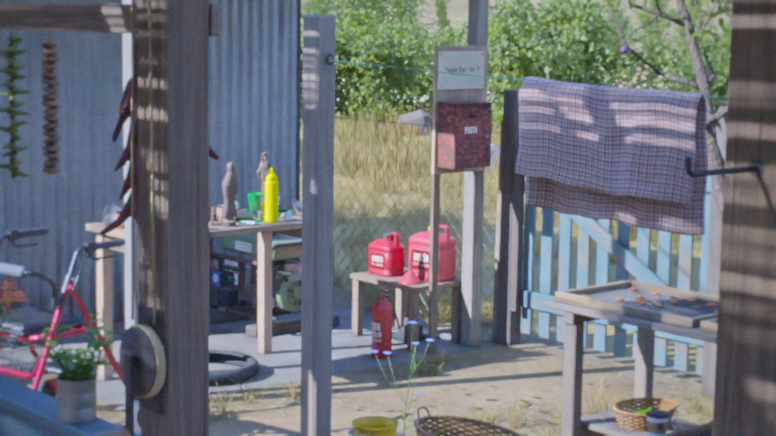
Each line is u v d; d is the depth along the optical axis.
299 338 8.176
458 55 7.690
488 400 6.898
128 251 6.590
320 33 4.559
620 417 5.431
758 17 1.664
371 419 4.637
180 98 2.674
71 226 8.254
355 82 26.029
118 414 6.567
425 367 7.412
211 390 7.004
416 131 24.211
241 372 7.145
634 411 5.593
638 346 5.743
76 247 8.276
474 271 7.972
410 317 7.876
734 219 1.710
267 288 7.734
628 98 3.644
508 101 7.942
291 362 7.601
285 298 8.298
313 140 4.605
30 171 8.045
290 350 7.876
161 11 2.638
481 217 7.961
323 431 4.748
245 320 8.642
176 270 2.710
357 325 8.238
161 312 2.709
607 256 7.578
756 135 1.678
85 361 3.065
